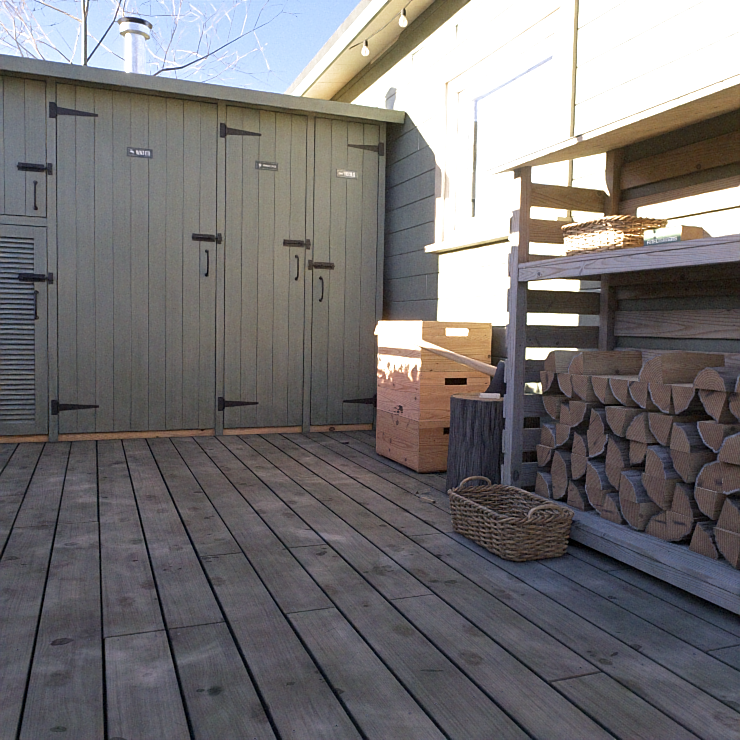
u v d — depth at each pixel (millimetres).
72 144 3668
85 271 3730
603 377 2093
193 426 3985
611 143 2190
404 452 3228
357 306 4296
